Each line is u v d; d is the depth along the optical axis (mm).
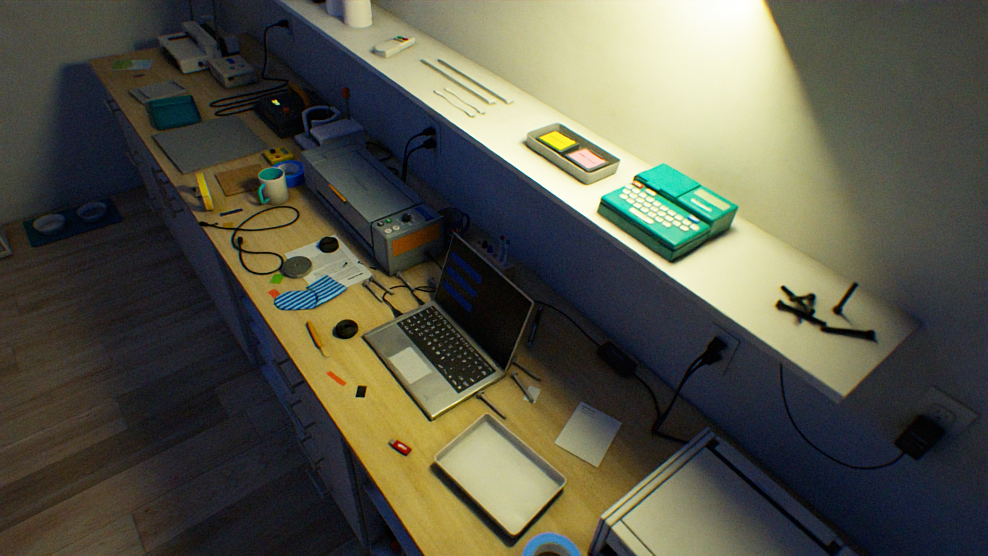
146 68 2628
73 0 2835
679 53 1100
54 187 3232
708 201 1075
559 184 1183
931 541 1086
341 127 2076
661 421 1348
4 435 2266
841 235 992
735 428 1366
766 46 969
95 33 2959
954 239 865
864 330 923
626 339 1556
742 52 1004
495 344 1466
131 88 2485
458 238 1514
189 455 2243
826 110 934
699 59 1072
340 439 1497
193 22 2784
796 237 1058
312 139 2069
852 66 881
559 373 1487
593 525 1202
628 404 1429
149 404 2399
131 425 2324
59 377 2473
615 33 1198
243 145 2182
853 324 932
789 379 1192
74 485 2135
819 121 949
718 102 1076
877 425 1078
